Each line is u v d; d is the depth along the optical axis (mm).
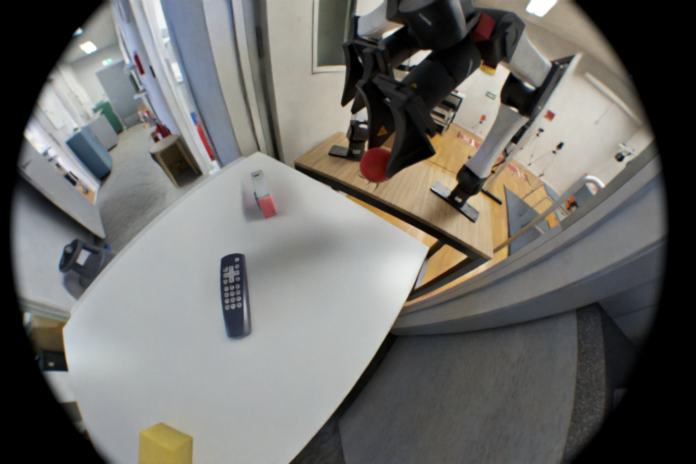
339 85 601
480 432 137
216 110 443
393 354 720
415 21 90
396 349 734
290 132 588
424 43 112
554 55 959
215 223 343
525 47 94
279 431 151
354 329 253
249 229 342
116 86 2046
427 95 151
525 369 156
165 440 82
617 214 71
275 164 474
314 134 696
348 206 398
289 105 502
